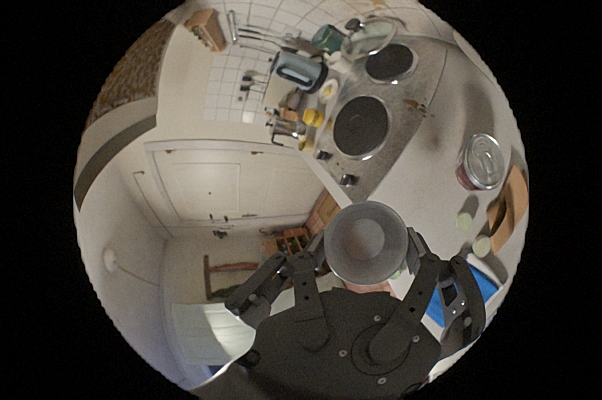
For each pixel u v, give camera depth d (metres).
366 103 0.224
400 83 0.141
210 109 0.576
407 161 0.179
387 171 0.218
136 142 0.343
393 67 0.129
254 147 0.942
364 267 0.110
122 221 0.340
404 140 0.175
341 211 0.101
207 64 0.336
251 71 0.503
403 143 0.178
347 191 0.321
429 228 0.140
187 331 0.335
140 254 0.520
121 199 0.349
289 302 0.990
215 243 1.581
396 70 0.127
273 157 1.104
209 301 0.933
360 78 0.226
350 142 0.287
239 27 0.141
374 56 0.153
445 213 0.115
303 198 1.732
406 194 0.186
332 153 0.367
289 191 1.520
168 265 0.938
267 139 0.950
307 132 0.498
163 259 0.936
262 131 0.881
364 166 0.270
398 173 0.199
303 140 0.484
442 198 0.121
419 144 0.151
